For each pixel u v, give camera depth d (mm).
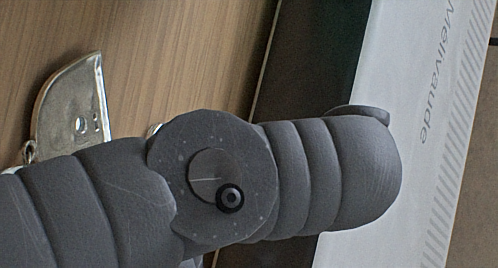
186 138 115
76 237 107
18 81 202
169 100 256
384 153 128
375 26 284
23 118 205
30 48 204
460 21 362
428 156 345
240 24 287
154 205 111
